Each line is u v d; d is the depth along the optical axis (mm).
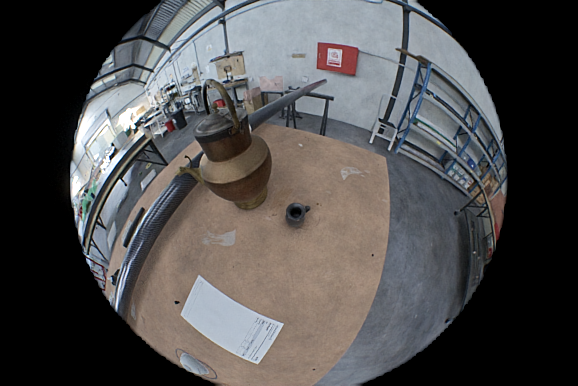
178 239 333
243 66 2532
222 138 213
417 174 1689
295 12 1076
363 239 343
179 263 277
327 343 135
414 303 463
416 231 1064
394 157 1975
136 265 151
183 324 121
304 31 1445
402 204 1347
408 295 578
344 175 515
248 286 267
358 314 188
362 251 319
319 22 1172
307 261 317
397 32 611
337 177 509
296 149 626
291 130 746
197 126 234
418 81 1121
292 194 463
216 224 387
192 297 209
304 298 246
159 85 4279
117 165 619
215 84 158
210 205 434
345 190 467
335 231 370
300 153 606
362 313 187
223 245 342
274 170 539
